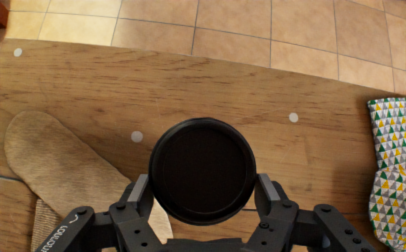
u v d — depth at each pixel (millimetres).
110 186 242
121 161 252
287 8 1202
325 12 1228
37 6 1055
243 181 157
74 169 242
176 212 146
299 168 273
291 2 1212
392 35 1265
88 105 258
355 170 280
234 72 284
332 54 1185
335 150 282
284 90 287
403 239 238
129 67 271
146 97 267
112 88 264
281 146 275
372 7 1283
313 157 277
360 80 1179
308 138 280
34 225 226
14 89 251
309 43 1179
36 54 261
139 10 1107
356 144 286
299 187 269
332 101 292
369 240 267
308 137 280
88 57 267
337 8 1244
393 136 287
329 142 282
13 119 242
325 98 292
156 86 270
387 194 257
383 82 1197
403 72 1228
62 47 266
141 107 265
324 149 280
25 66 257
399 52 1250
